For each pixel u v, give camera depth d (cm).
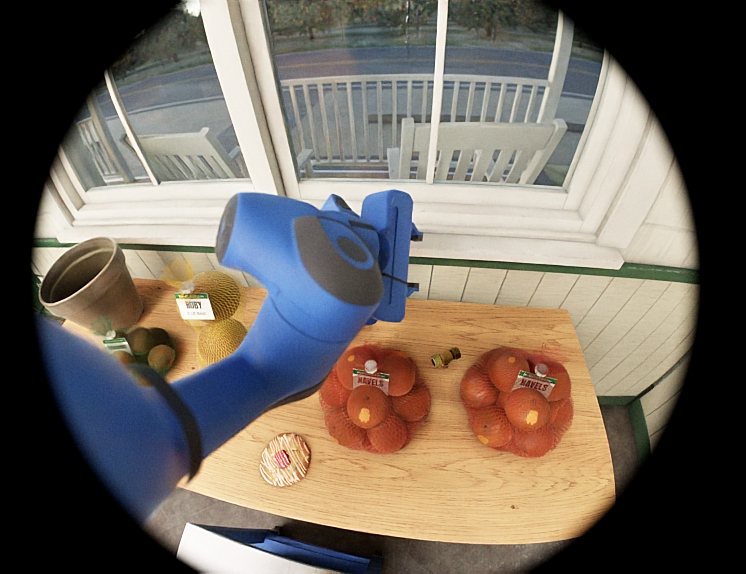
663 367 97.2
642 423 109.1
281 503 47.9
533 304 81.7
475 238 67.7
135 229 80.5
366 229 35.4
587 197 61.6
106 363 10.0
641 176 49.7
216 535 52.1
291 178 71.5
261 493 49.0
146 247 86.2
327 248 23.2
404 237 43.9
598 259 60.9
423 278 80.5
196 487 49.6
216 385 22.1
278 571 47.8
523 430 45.3
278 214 26.5
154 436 10.3
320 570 48.1
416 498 47.5
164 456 10.7
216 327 51.6
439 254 66.9
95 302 62.4
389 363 50.8
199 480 50.5
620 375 104.6
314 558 80.1
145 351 62.5
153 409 11.6
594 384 112.1
